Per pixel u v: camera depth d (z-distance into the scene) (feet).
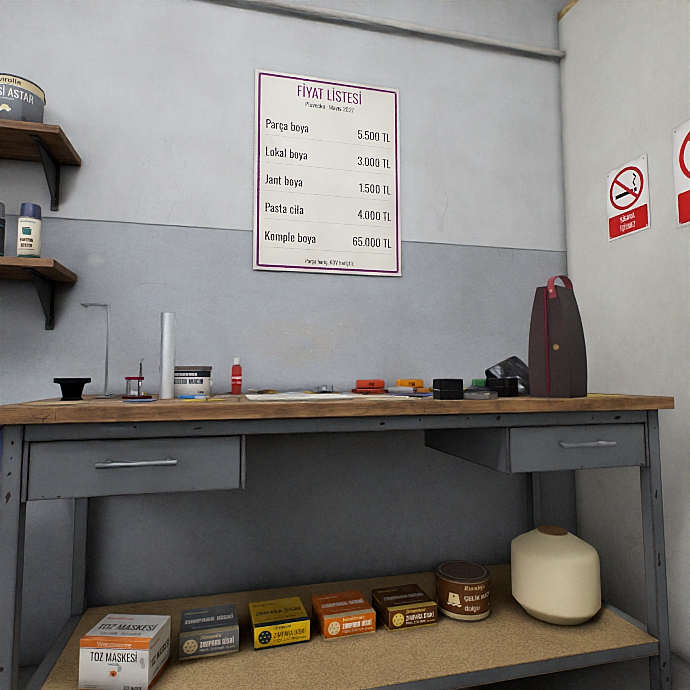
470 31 7.174
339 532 6.167
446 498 6.544
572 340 4.657
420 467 6.489
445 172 6.903
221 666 4.245
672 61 5.608
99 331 5.674
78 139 5.774
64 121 5.752
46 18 5.789
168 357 4.667
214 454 3.811
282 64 6.446
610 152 6.487
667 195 5.643
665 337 5.639
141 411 3.617
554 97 7.443
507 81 7.263
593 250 6.756
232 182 6.172
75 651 4.481
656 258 5.773
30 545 5.347
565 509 6.962
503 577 6.091
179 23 6.161
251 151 6.260
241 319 6.072
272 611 4.807
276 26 6.465
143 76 6.007
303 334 6.245
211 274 6.026
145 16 6.067
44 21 5.781
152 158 5.960
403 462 6.437
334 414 3.962
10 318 5.465
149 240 5.881
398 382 5.933
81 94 5.820
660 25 5.771
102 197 5.790
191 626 4.524
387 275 6.548
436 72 6.988
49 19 5.796
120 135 5.891
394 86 6.813
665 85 5.692
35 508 5.385
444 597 5.128
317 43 6.586
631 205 6.126
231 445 3.847
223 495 5.867
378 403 4.058
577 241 7.064
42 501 5.406
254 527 5.925
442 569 5.329
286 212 6.281
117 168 5.855
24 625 5.278
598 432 4.662
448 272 6.799
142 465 3.550
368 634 4.762
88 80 5.850
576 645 4.560
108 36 5.943
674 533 5.488
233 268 6.095
